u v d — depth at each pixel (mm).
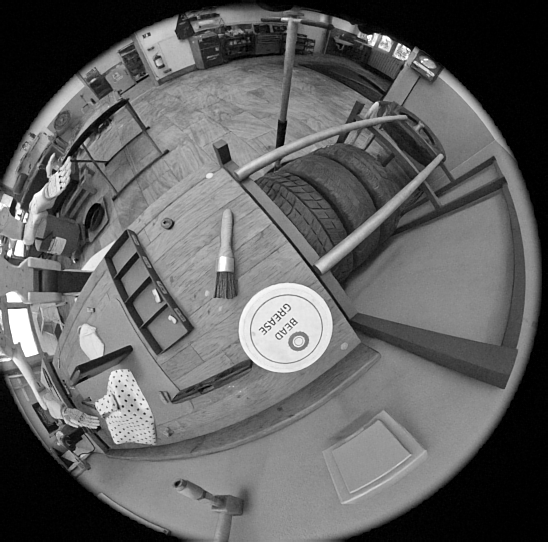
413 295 304
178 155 1236
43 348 622
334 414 199
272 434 229
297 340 223
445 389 88
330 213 494
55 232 697
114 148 1277
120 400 245
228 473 154
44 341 684
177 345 305
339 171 511
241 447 223
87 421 209
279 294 226
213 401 298
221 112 1275
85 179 1034
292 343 222
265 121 1259
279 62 1421
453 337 107
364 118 419
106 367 233
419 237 503
